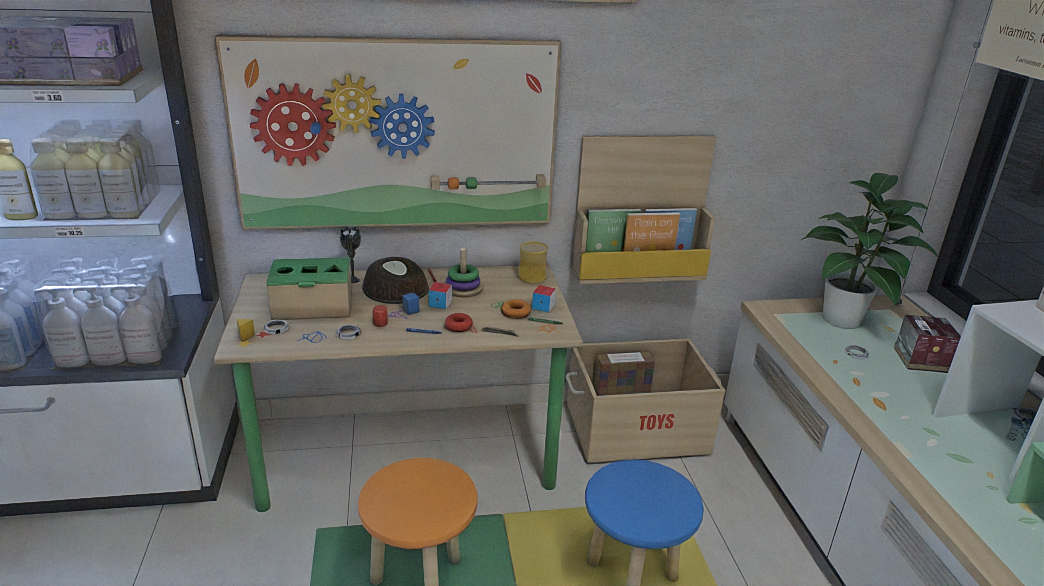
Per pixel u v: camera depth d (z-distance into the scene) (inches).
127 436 73.65
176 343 74.97
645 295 94.74
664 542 62.80
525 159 83.22
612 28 78.87
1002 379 69.52
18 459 72.99
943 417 70.04
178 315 79.94
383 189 82.35
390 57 76.07
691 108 84.24
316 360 91.90
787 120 86.67
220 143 78.24
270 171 79.57
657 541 62.75
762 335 85.55
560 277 91.69
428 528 62.94
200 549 75.24
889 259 78.20
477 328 76.01
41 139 66.11
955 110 83.51
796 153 88.78
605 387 94.63
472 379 96.65
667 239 88.22
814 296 98.76
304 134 77.55
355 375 93.73
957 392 68.98
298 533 77.62
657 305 95.70
